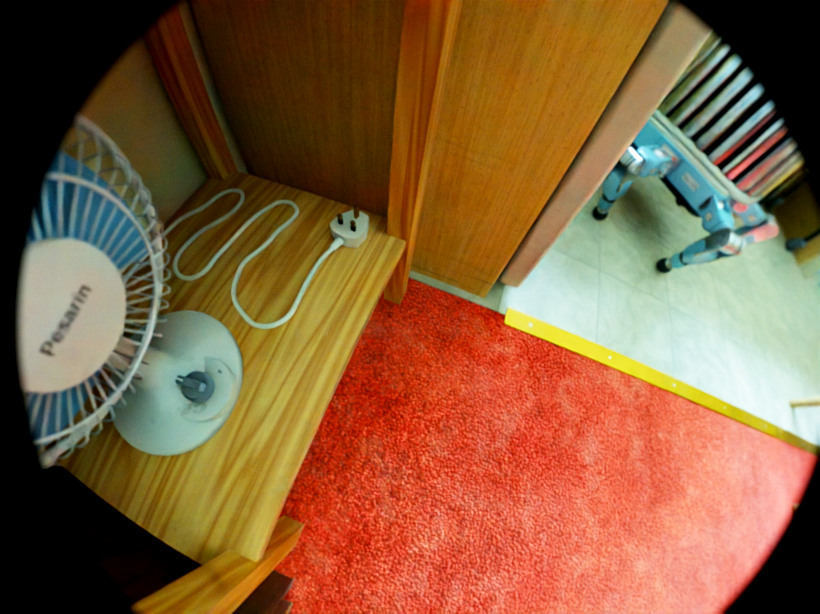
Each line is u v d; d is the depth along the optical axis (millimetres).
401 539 429
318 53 293
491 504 472
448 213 468
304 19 259
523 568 432
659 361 652
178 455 263
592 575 436
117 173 293
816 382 757
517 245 476
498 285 661
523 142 325
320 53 293
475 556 433
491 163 366
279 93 354
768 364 733
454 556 429
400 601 388
